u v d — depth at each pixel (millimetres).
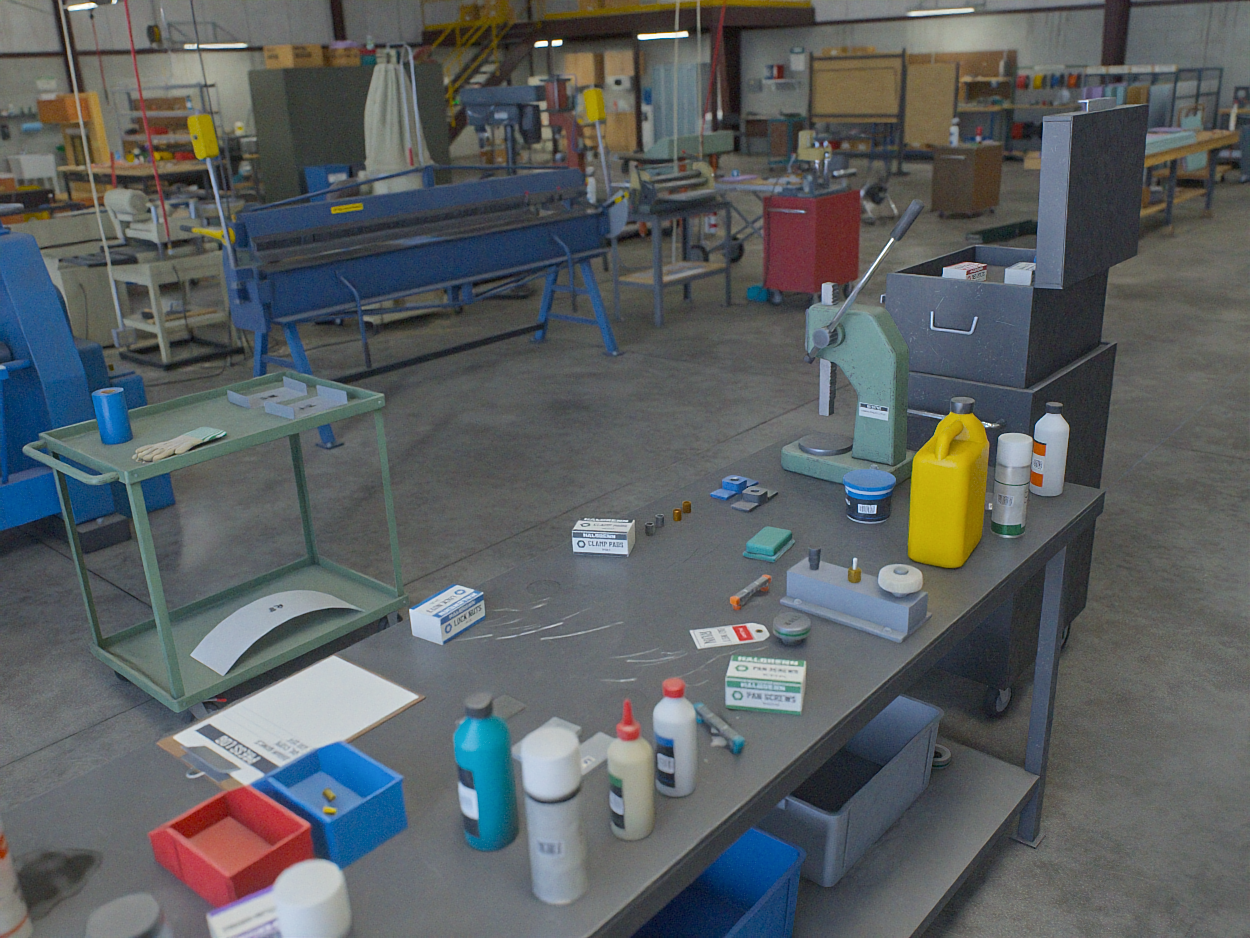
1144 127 2849
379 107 7959
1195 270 9154
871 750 2615
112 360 7700
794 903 2058
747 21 19412
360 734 1576
